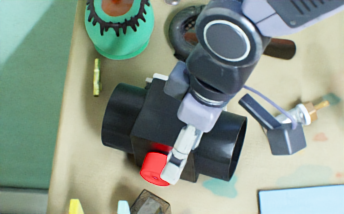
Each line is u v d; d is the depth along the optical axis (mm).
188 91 786
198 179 1030
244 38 686
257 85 1088
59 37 1371
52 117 1598
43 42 1386
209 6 693
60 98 1536
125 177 1036
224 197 1017
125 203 874
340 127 1053
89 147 1058
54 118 1600
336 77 1087
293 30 665
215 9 684
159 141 968
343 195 998
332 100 1072
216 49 705
